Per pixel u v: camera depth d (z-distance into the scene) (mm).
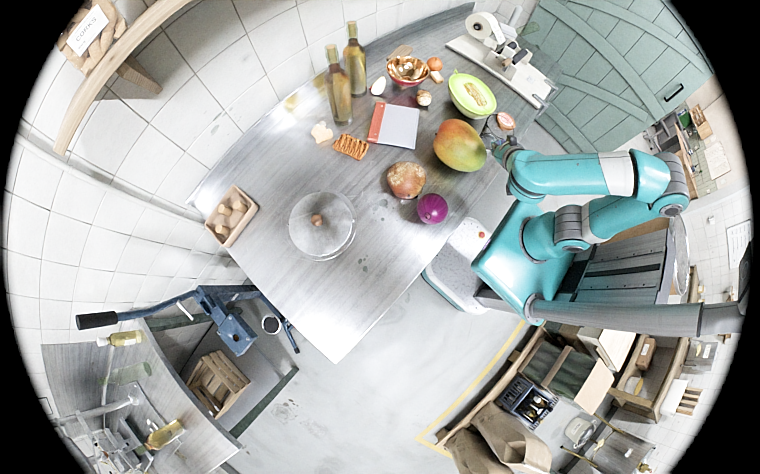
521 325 1346
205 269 862
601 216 308
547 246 494
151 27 86
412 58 619
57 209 131
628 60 508
